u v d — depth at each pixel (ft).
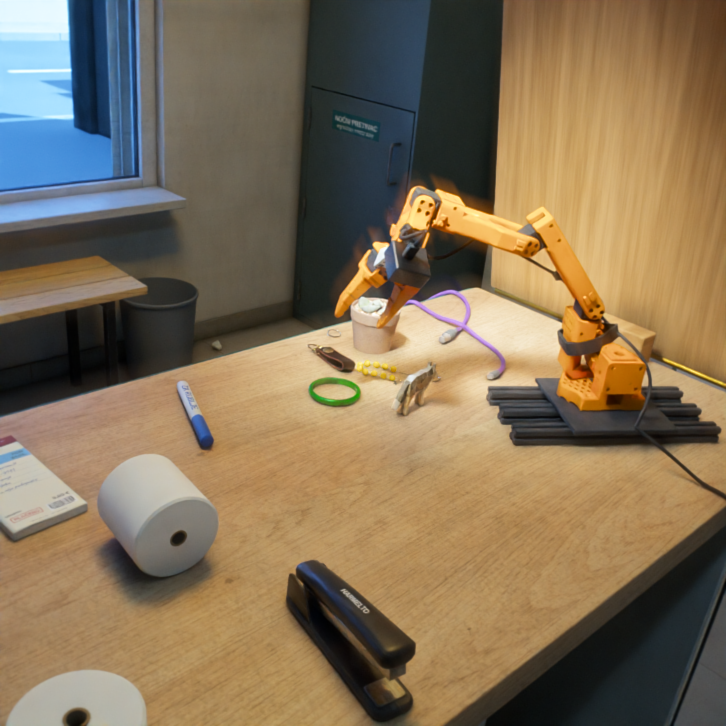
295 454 2.978
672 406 3.464
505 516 2.752
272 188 10.708
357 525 2.636
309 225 10.990
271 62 9.949
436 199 3.024
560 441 3.202
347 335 3.967
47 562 2.343
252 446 3.000
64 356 9.543
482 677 2.107
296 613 2.228
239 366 3.566
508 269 4.623
